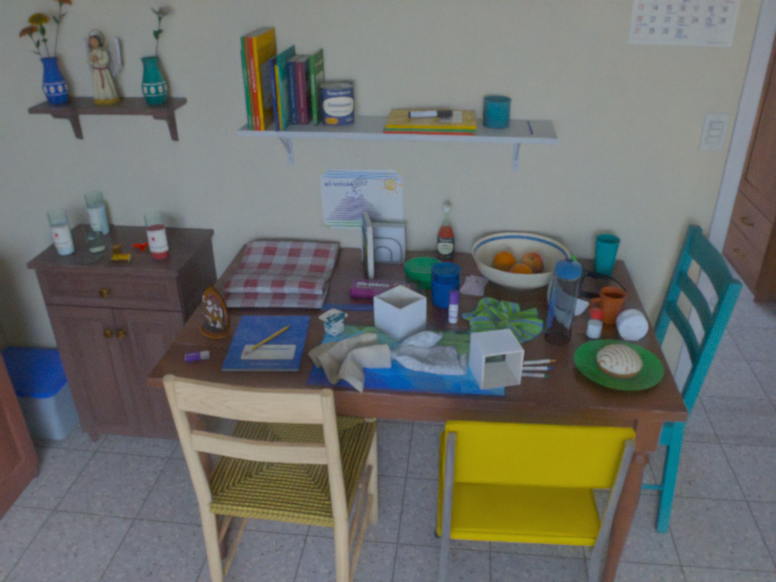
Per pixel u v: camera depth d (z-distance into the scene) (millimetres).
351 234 2348
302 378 1681
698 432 2603
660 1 1874
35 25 2112
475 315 1905
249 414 1460
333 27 2017
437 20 1974
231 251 2436
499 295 2052
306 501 1716
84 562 2076
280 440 1923
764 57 1906
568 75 2007
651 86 1994
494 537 1615
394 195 2258
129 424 2466
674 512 2246
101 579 2021
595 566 1602
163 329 2241
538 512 1661
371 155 2200
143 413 2431
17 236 2510
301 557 2098
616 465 1429
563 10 1921
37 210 2444
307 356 1767
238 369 1706
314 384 1656
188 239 2313
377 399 1633
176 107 2098
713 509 2254
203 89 2155
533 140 1905
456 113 2045
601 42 1951
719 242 2195
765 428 2618
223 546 2075
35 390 2457
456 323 1910
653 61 1959
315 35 2034
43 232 2488
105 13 2070
